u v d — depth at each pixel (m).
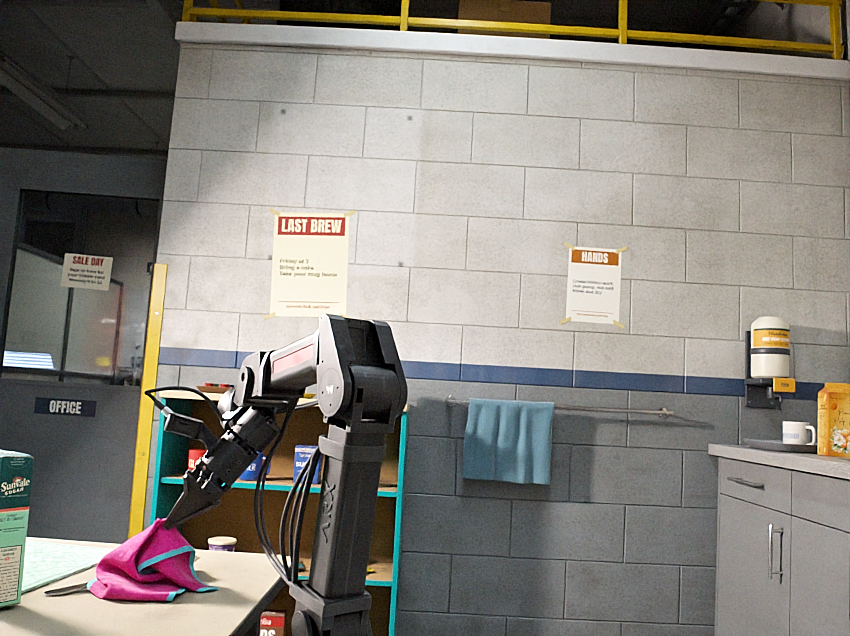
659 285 2.644
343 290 2.637
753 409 2.592
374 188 2.684
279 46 2.750
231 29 2.736
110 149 7.542
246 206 2.675
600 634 2.499
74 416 2.848
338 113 2.719
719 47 4.126
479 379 2.602
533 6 3.138
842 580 1.744
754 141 2.711
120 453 2.853
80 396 2.859
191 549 0.916
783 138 2.713
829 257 2.658
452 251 2.657
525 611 2.508
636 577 2.522
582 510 2.549
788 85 2.738
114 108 6.457
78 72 5.727
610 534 2.539
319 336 0.756
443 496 2.554
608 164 2.698
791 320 2.630
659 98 2.729
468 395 2.596
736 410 2.591
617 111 2.722
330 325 0.739
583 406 2.519
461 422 2.585
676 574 2.523
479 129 2.713
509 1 3.135
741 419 2.588
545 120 2.717
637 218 2.673
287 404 0.960
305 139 2.706
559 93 2.730
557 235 2.665
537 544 2.535
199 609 0.812
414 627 2.500
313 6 3.072
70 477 2.820
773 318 2.499
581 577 2.522
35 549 1.028
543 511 2.548
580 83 2.735
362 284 2.642
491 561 2.528
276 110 2.719
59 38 5.152
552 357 2.612
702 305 2.636
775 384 2.410
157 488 2.275
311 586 0.742
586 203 2.679
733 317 2.631
